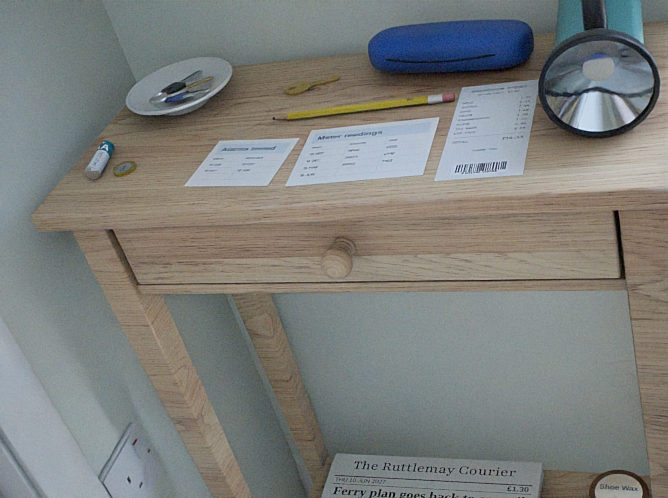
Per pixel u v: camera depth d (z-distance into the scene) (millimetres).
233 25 1045
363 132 862
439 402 1333
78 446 988
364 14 993
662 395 843
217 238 880
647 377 834
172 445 1182
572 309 1162
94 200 888
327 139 868
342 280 869
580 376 1227
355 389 1365
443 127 834
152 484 1122
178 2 1046
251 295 1201
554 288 809
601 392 1235
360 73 959
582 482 1258
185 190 860
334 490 1320
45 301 970
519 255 795
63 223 888
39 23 973
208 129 945
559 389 1252
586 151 750
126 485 1074
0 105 917
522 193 728
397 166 802
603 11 746
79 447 991
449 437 1374
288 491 1486
